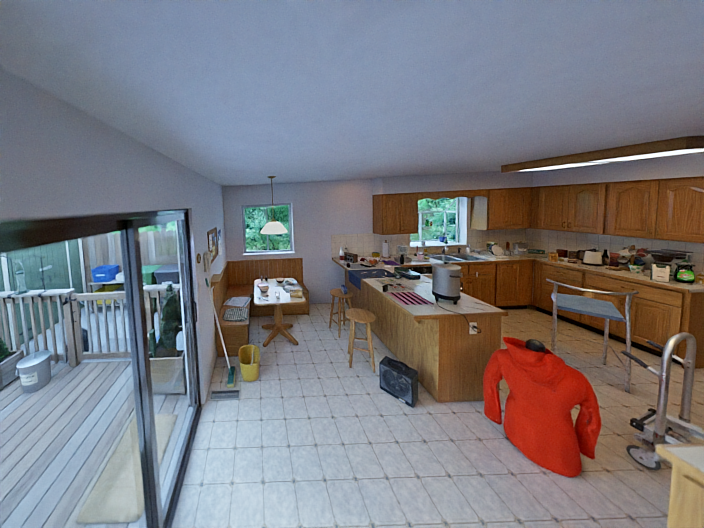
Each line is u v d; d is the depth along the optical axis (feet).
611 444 5.599
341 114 3.115
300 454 5.710
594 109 3.402
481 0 1.382
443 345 6.812
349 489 4.974
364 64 1.982
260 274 13.951
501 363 5.698
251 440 6.105
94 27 1.444
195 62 1.842
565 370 5.048
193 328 6.921
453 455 5.526
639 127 4.584
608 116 3.772
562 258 11.363
